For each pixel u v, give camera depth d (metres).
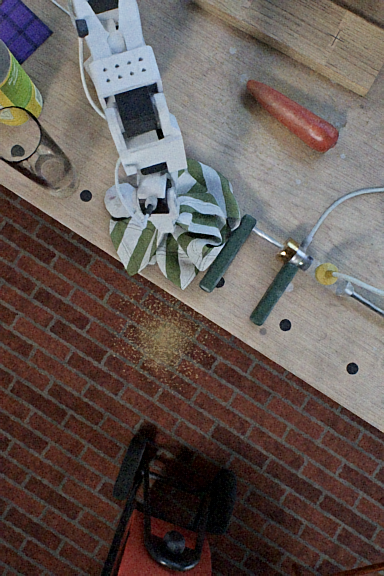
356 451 1.422
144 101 0.301
